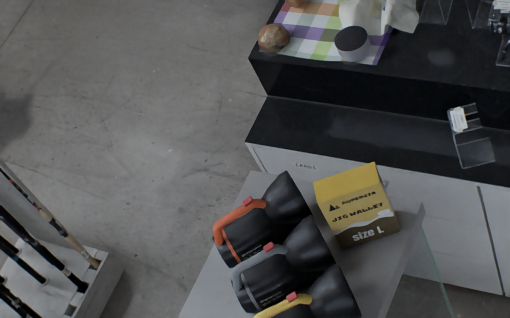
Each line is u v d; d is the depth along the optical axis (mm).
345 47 2605
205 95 4226
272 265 1633
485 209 2591
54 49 4857
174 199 3917
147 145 4167
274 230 1691
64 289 3637
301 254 1586
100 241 3924
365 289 1606
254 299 1615
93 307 3633
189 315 1705
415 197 2709
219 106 4152
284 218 1673
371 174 1544
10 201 3572
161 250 3776
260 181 1837
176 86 4332
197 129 4115
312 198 1766
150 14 4733
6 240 3772
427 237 2900
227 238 1704
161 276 3696
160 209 3911
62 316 3560
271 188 1684
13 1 5300
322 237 1575
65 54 4794
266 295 1617
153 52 4541
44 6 5141
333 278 1510
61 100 4578
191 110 4200
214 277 1737
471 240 2789
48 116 4542
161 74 4421
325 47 2718
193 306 1714
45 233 3738
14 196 3489
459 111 2425
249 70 4222
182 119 4186
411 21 2642
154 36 4613
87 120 4416
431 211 2740
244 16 4460
